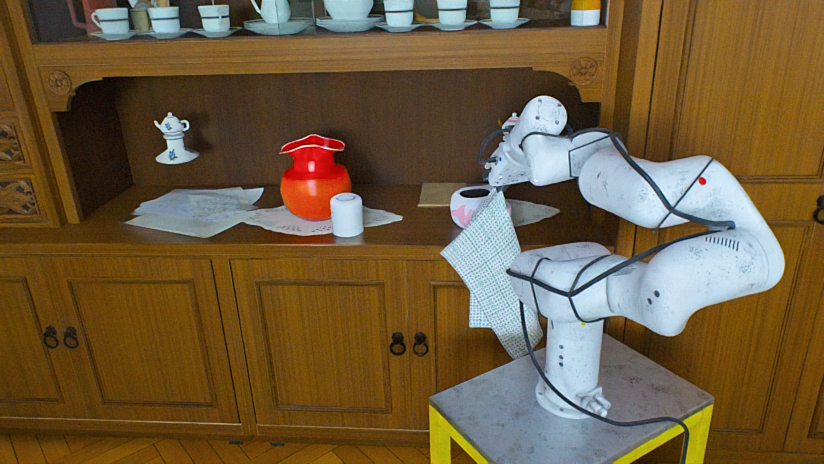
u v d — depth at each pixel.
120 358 1.629
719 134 1.237
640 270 0.862
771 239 0.757
